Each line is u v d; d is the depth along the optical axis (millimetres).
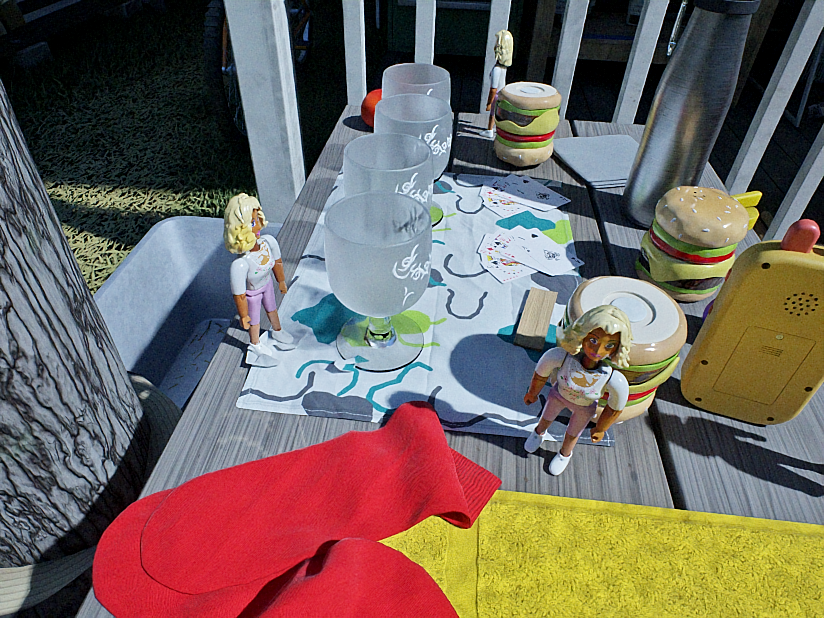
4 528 436
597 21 2536
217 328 1277
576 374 317
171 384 1146
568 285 528
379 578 310
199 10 3399
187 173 1817
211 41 1622
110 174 1815
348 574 298
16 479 409
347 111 839
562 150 738
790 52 936
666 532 339
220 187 1724
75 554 481
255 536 329
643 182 582
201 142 2000
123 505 504
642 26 931
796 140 2190
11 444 392
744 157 1059
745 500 362
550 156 742
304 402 411
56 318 399
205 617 293
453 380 432
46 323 385
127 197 1775
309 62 2688
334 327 473
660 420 411
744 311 355
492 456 382
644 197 587
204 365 1189
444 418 404
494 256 558
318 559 316
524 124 662
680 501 364
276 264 425
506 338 470
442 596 304
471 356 452
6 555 457
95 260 1517
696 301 517
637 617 301
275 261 423
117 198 1706
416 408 392
